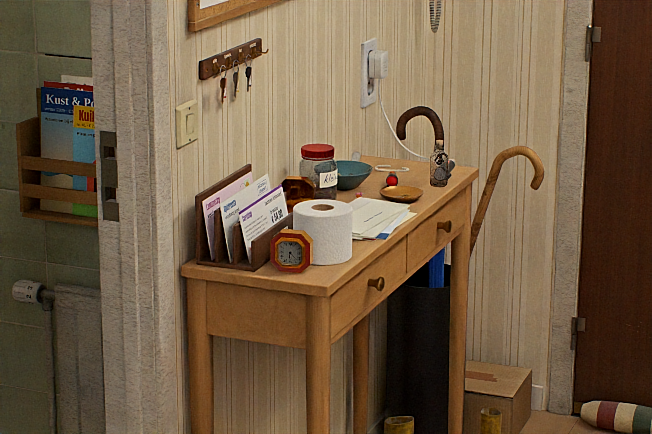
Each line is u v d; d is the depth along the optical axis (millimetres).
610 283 4296
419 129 4283
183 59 3002
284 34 3410
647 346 4303
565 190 4262
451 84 4318
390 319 4068
